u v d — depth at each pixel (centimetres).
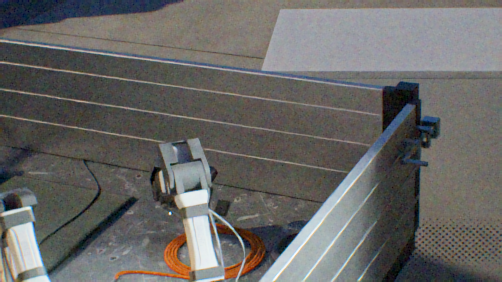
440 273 378.0
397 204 263.1
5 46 324.2
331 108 283.8
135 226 291.7
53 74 320.2
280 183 301.0
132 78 308.3
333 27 387.0
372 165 240.8
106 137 321.3
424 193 365.3
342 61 356.8
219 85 296.3
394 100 271.9
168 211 279.2
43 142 333.5
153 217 295.7
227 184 309.2
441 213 367.7
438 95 349.4
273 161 298.7
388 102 275.8
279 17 399.8
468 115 351.1
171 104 306.1
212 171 270.7
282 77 286.6
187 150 241.7
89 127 322.9
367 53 362.2
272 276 199.2
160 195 256.9
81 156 329.1
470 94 347.9
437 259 375.7
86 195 306.9
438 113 352.1
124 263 274.9
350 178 232.4
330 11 403.0
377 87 276.6
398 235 267.8
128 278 268.4
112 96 314.2
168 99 305.8
